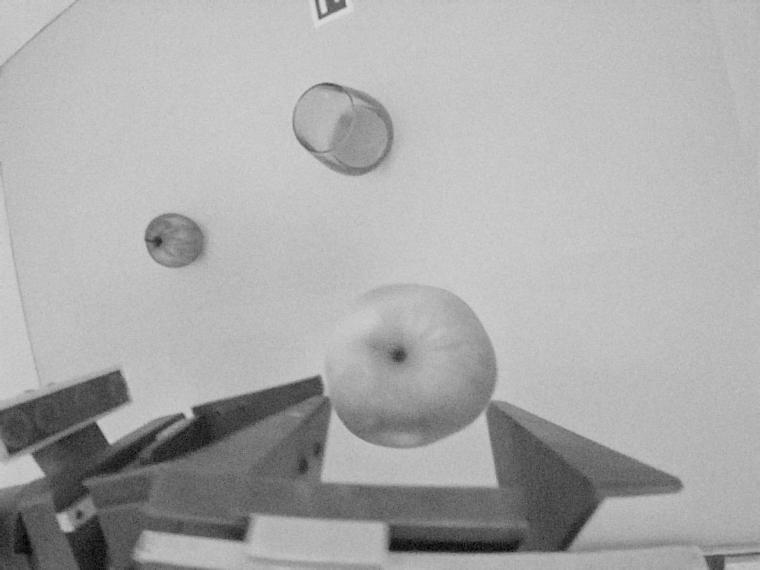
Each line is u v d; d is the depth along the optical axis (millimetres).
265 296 523
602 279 385
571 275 394
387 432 139
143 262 596
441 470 465
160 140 559
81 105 616
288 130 485
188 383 589
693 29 330
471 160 416
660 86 347
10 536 158
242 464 81
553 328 406
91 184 623
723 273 346
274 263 512
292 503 67
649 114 353
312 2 456
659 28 340
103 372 210
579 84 372
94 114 606
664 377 373
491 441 160
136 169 582
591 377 397
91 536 143
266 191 505
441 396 136
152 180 572
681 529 378
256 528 64
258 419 223
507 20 387
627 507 396
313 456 136
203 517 69
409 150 437
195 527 132
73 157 634
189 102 534
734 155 332
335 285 486
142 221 588
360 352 147
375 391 139
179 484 74
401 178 444
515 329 419
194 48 523
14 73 684
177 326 584
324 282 490
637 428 386
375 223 460
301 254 497
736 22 316
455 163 422
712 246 347
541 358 413
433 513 66
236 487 74
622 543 401
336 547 62
